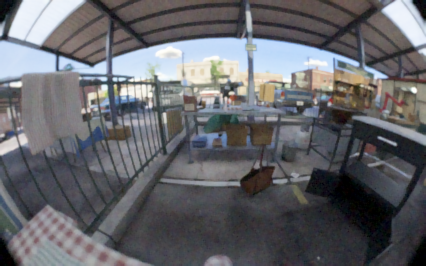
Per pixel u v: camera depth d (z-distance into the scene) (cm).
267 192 128.6
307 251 57.3
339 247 48.5
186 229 89.9
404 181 60.0
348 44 411.7
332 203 92.6
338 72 261.2
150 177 138.9
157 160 178.1
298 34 494.0
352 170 78.0
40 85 22.1
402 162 94.7
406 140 26.6
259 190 128.7
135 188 118.1
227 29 544.3
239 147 188.7
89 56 535.4
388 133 41.4
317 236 66.1
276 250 65.6
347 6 193.4
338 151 130.4
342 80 257.0
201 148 189.4
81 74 44.5
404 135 27.9
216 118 331.0
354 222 61.5
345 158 81.8
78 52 462.3
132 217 93.2
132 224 87.1
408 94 200.0
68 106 39.0
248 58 364.2
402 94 234.6
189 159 195.8
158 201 119.3
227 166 185.6
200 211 109.5
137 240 73.1
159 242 75.3
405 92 219.3
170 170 176.9
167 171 174.3
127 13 336.5
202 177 162.1
